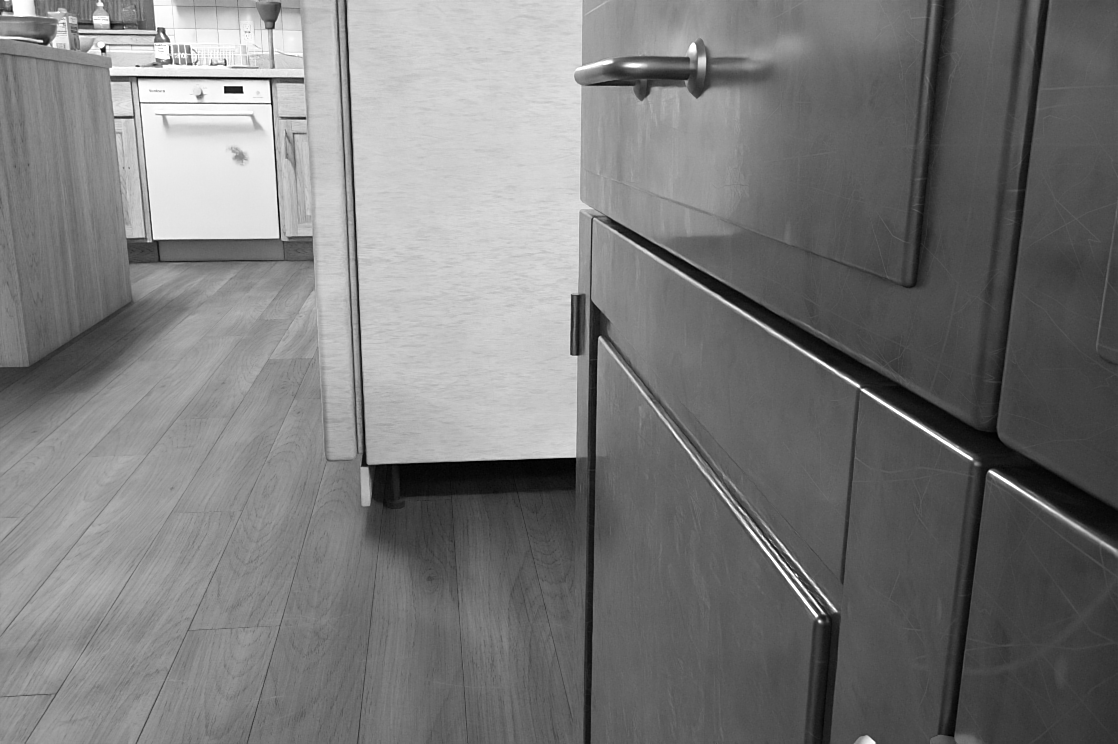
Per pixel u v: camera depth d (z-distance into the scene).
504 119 1.718
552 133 1.733
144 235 4.861
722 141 0.346
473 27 1.674
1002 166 0.184
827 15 0.254
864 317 0.244
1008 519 0.184
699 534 0.409
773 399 0.311
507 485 2.030
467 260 1.771
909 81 0.212
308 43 1.650
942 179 0.205
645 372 0.528
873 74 0.229
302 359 3.049
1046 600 0.174
